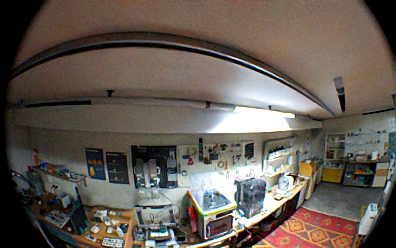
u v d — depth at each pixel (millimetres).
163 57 397
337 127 2144
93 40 179
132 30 228
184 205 1311
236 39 307
